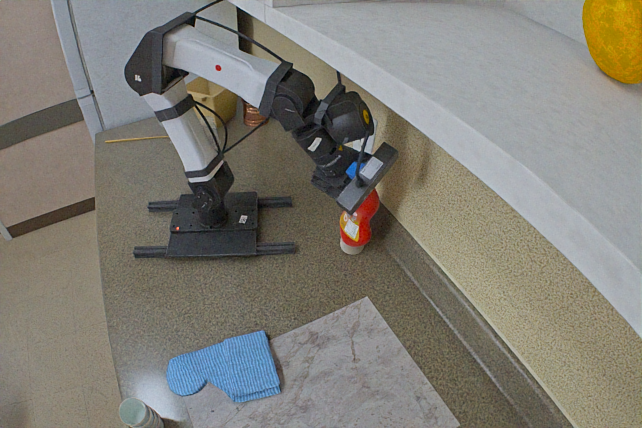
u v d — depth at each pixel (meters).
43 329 1.444
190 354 0.557
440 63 0.174
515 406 0.512
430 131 0.146
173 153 1.013
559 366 0.435
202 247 0.729
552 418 0.435
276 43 1.037
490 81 0.163
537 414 0.466
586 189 0.102
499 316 0.541
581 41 0.288
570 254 0.099
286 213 0.850
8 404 1.112
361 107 0.503
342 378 0.562
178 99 0.567
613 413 0.339
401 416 0.512
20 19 1.189
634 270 0.077
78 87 0.982
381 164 0.537
